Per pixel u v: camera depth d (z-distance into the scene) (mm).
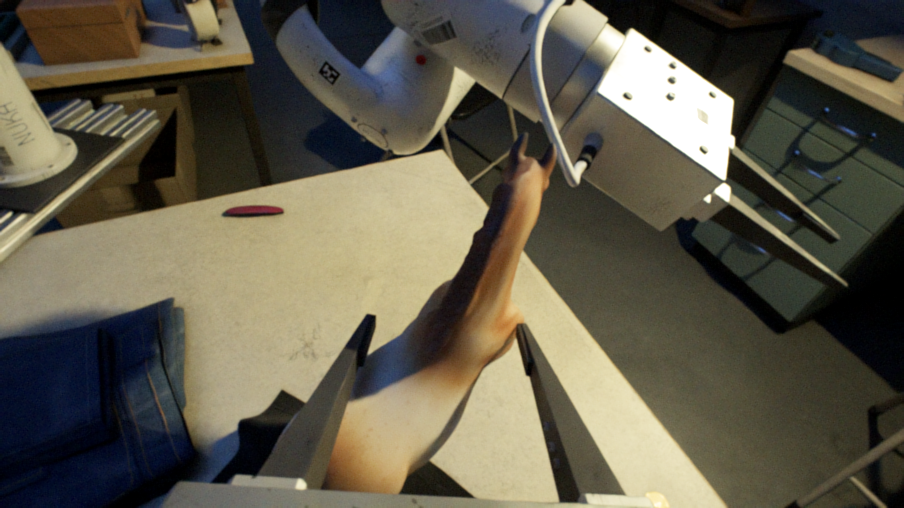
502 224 173
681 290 1629
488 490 426
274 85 2465
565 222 1843
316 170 1969
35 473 381
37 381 413
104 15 909
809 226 324
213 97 2336
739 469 1199
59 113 760
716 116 296
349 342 178
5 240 576
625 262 1708
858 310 1620
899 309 1637
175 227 635
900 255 1483
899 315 1616
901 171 1097
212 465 424
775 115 1329
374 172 753
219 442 439
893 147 1099
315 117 2266
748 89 2122
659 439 471
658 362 1413
